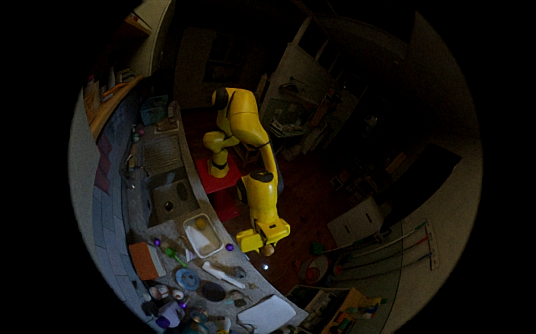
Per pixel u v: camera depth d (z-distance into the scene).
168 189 0.717
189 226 0.464
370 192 2.292
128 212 0.278
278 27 1.573
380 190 1.989
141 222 0.311
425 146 1.006
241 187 0.358
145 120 0.731
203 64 1.940
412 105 1.158
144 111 0.604
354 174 3.783
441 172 1.114
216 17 1.164
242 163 2.152
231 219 1.388
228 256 0.455
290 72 1.440
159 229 0.361
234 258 0.459
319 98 2.472
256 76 3.219
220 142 0.678
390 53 0.582
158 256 0.254
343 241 1.497
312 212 1.967
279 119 2.166
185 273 0.282
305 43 2.561
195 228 0.477
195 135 2.133
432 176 1.643
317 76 1.825
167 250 0.308
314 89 2.095
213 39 1.548
